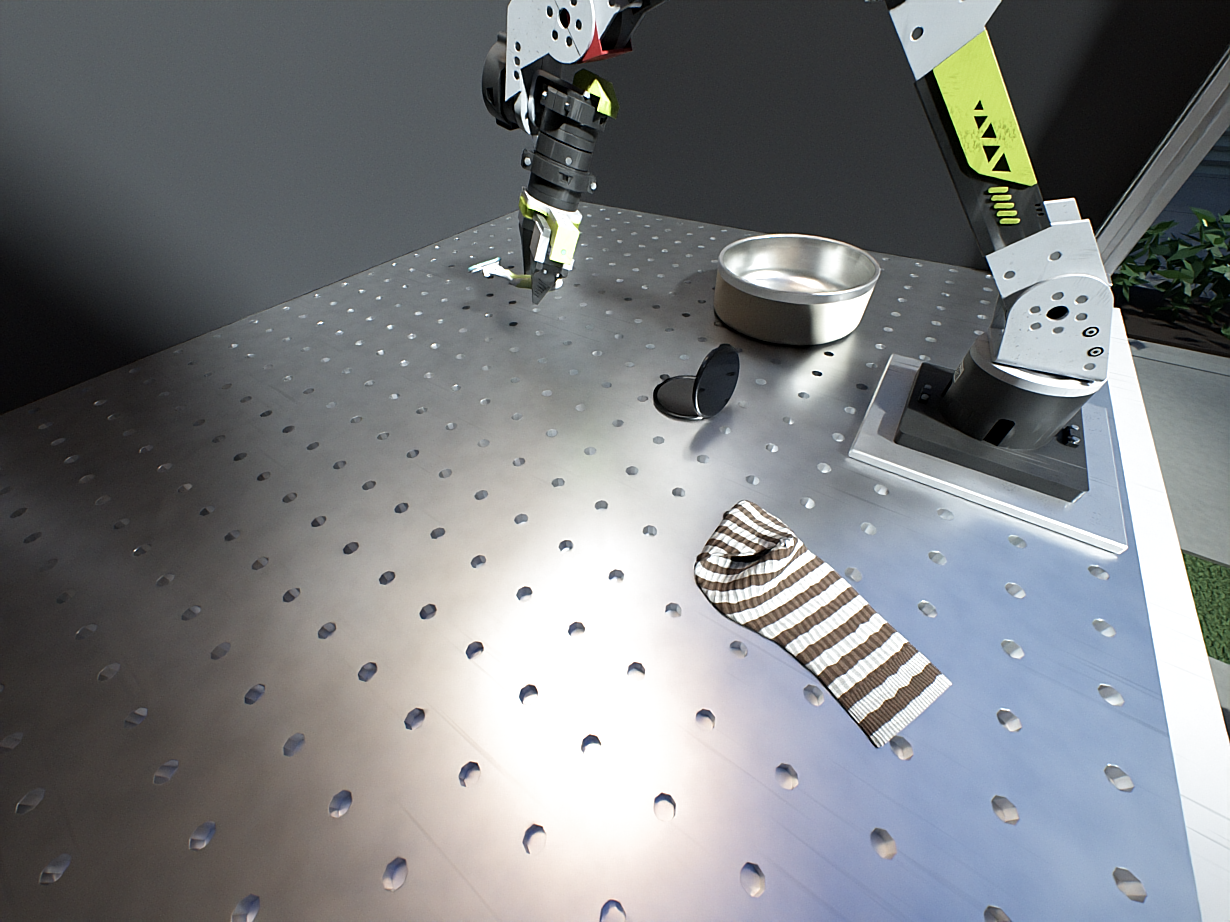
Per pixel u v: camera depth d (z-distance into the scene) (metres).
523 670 0.295
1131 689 0.275
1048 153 0.603
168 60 0.525
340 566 0.358
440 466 0.436
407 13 0.706
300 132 0.652
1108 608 0.312
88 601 0.343
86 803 0.251
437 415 0.494
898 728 0.260
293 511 0.401
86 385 0.562
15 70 0.447
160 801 0.251
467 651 0.308
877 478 0.406
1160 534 0.357
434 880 0.224
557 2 0.346
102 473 0.445
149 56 0.512
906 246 0.756
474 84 0.839
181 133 0.556
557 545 0.365
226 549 0.374
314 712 0.281
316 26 0.622
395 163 0.777
